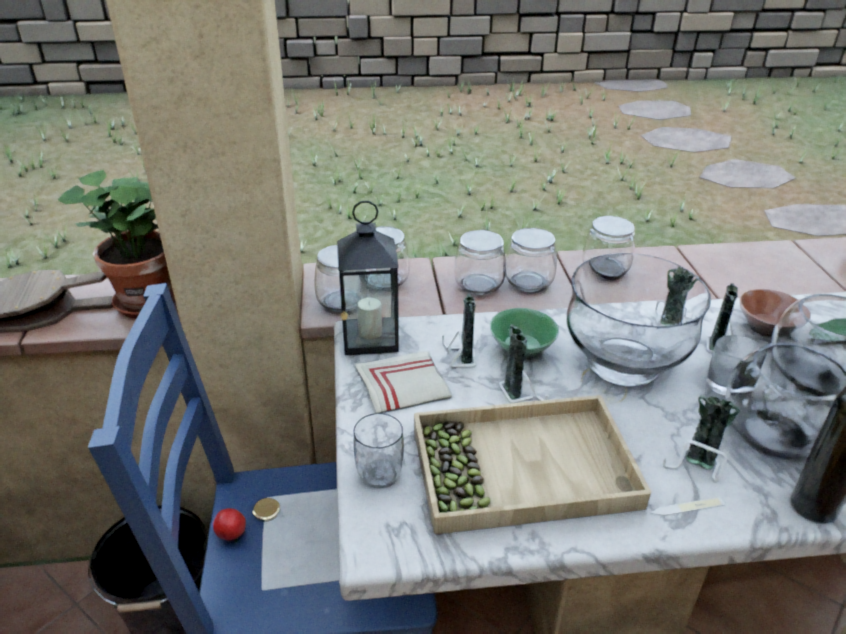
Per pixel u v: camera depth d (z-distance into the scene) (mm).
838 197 3816
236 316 1524
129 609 1566
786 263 1791
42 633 1754
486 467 1186
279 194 1375
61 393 1606
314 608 1318
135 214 1428
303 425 1726
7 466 1713
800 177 4020
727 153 4290
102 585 1657
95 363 1570
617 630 1608
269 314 1531
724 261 1795
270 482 1562
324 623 1294
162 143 1291
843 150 4351
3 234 3378
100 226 1448
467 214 3604
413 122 4649
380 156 4189
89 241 3335
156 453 1172
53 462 1722
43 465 1724
